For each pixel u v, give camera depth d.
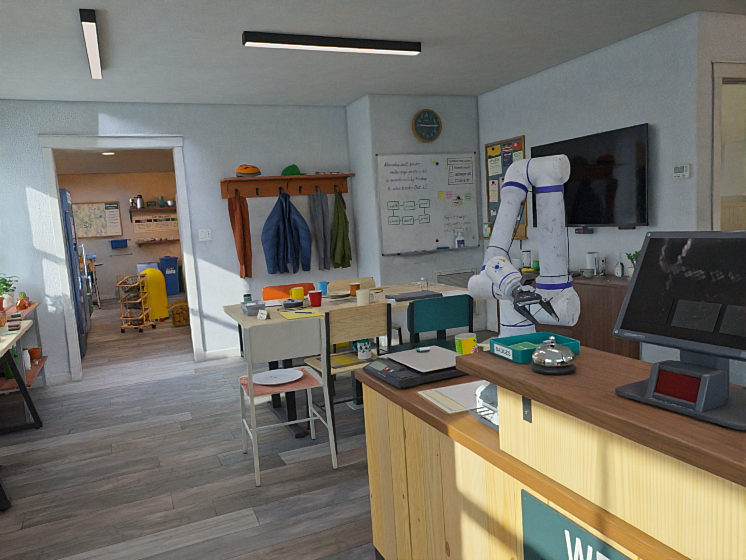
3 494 2.822
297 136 5.824
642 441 0.829
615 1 3.409
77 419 4.128
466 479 1.490
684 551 0.901
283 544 2.357
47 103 4.951
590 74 4.551
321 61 4.244
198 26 3.346
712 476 0.842
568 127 4.822
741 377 1.673
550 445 1.164
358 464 3.059
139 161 9.705
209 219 5.549
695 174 3.831
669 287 0.938
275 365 3.942
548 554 1.197
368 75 4.759
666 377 0.894
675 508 0.906
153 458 3.330
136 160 9.541
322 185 5.946
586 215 4.620
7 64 3.874
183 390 4.667
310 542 2.358
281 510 2.632
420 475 1.743
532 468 1.224
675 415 0.858
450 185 5.890
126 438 3.681
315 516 2.558
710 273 0.889
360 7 3.205
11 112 4.856
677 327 0.901
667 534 0.926
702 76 3.774
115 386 4.931
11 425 3.945
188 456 3.322
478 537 1.467
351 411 3.892
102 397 4.633
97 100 5.058
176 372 5.262
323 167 5.958
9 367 4.209
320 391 4.387
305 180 5.870
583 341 4.339
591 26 3.857
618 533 0.995
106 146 5.134
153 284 8.220
